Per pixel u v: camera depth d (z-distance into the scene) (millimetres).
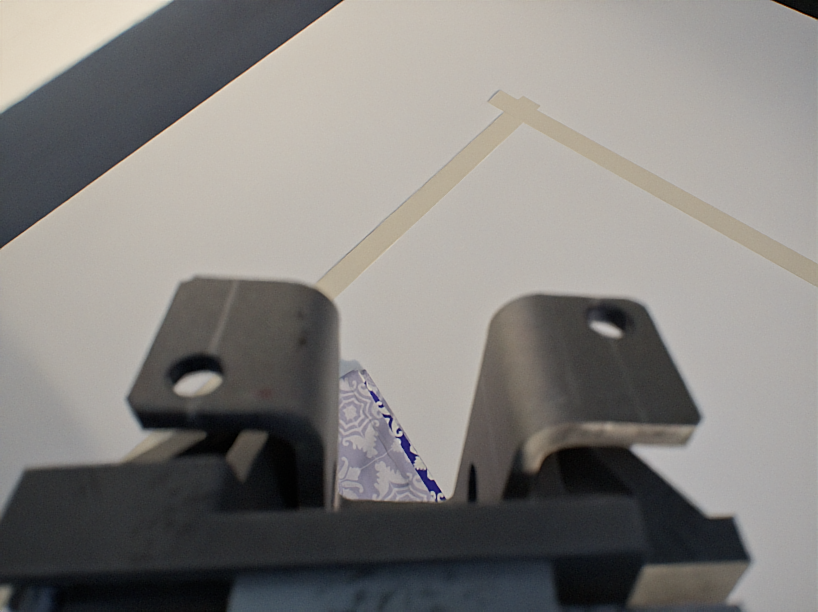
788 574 384
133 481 86
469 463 146
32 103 653
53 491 86
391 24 644
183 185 543
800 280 486
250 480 96
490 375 126
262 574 77
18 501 85
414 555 75
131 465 88
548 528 76
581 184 536
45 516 83
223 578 78
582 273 492
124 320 478
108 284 494
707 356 456
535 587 73
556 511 77
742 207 522
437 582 75
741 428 429
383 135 568
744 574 97
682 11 646
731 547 96
